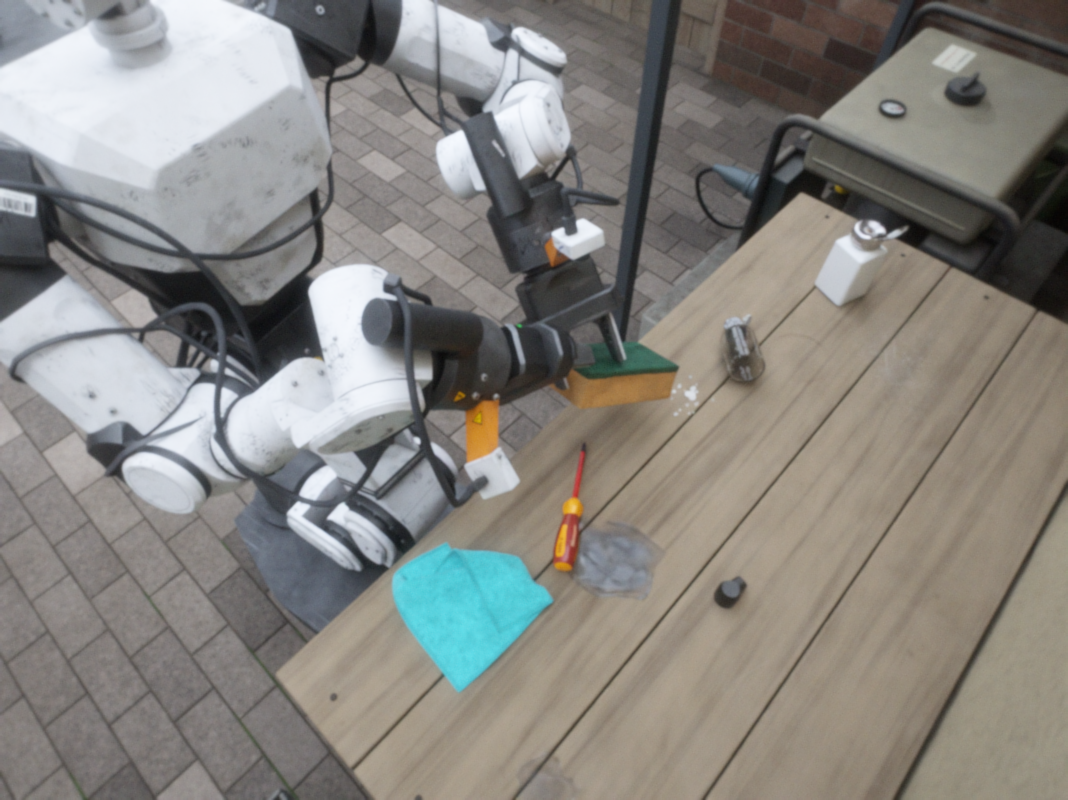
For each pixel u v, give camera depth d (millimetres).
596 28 3230
